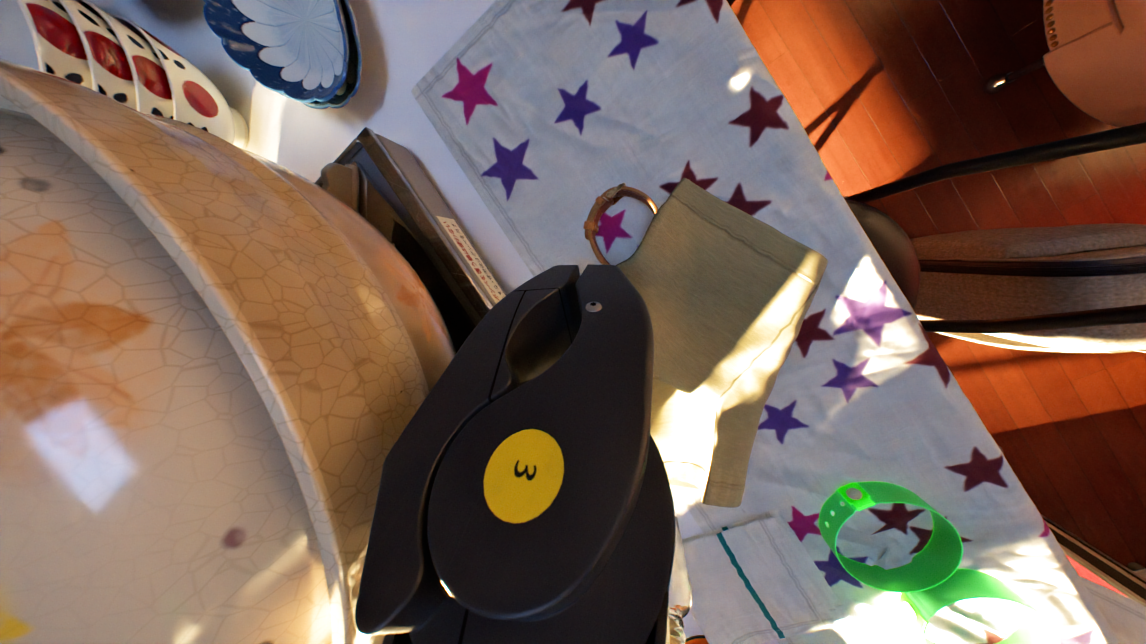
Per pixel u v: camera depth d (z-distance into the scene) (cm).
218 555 6.7
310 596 8.2
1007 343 54.0
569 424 6.5
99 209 7.0
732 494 21.4
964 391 79.6
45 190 6.7
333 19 21.7
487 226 24.4
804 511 23.4
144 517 6.1
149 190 6.5
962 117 69.7
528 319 10.2
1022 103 67.3
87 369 6.0
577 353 8.1
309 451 6.9
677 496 25.4
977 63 67.5
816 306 20.6
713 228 19.6
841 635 24.7
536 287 11.8
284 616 7.8
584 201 22.4
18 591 5.5
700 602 26.3
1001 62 66.7
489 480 5.8
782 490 23.5
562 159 22.2
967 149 70.6
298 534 7.8
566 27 20.6
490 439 6.5
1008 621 21.9
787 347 19.8
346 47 19.7
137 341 6.4
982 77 67.8
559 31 20.7
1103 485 77.3
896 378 20.4
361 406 8.3
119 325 6.3
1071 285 42.2
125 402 6.1
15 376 5.6
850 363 20.9
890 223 40.3
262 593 7.3
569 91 21.3
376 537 5.3
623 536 5.8
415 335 11.6
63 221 6.5
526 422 6.7
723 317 20.2
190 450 6.5
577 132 21.7
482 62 22.1
